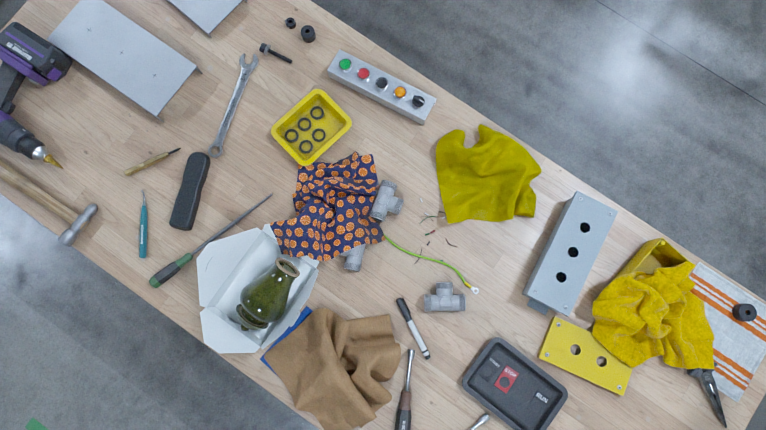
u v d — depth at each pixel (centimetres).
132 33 123.4
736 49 223.4
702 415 115.3
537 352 117.0
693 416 115.3
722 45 223.6
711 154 216.0
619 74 221.1
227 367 200.7
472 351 116.9
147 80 121.6
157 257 119.4
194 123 124.5
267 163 123.1
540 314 118.3
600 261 120.3
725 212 212.3
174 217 119.0
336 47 127.9
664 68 221.7
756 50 223.4
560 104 218.8
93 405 198.1
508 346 115.0
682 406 115.6
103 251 119.5
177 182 122.2
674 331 114.8
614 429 114.6
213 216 121.0
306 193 120.2
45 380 199.4
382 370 111.5
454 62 221.2
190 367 200.6
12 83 120.6
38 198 119.1
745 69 222.0
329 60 127.3
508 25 224.1
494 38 223.1
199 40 127.7
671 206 212.4
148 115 124.6
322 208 116.3
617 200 212.6
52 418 197.3
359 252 116.8
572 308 111.8
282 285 109.9
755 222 211.8
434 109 125.6
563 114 218.1
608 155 215.5
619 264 120.3
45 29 127.7
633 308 113.2
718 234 210.9
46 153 119.2
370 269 119.5
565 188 122.9
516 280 119.5
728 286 119.6
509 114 217.8
